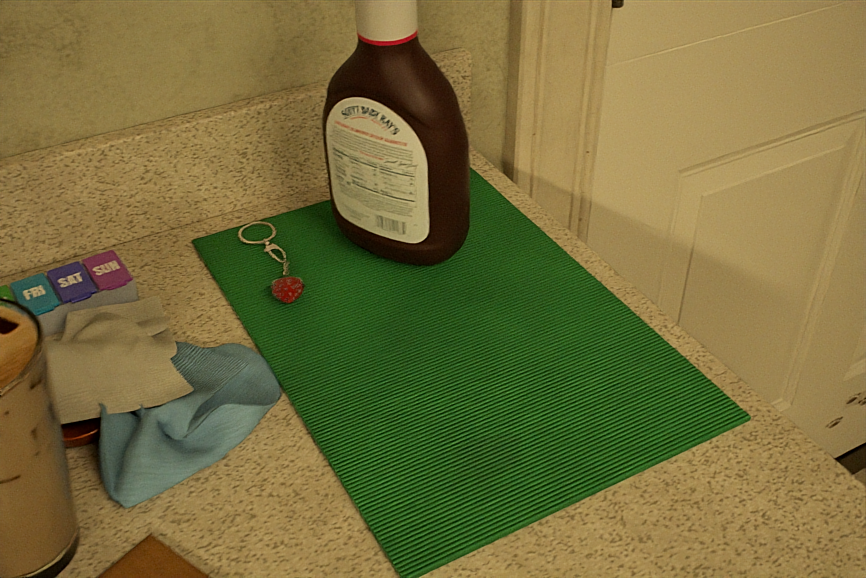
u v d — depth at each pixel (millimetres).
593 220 1085
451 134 679
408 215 715
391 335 690
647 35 973
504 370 662
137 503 572
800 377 1534
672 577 537
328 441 611
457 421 625
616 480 586
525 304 717
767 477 593
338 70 689
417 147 677
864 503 577
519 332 693
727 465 601
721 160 1151
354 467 595
